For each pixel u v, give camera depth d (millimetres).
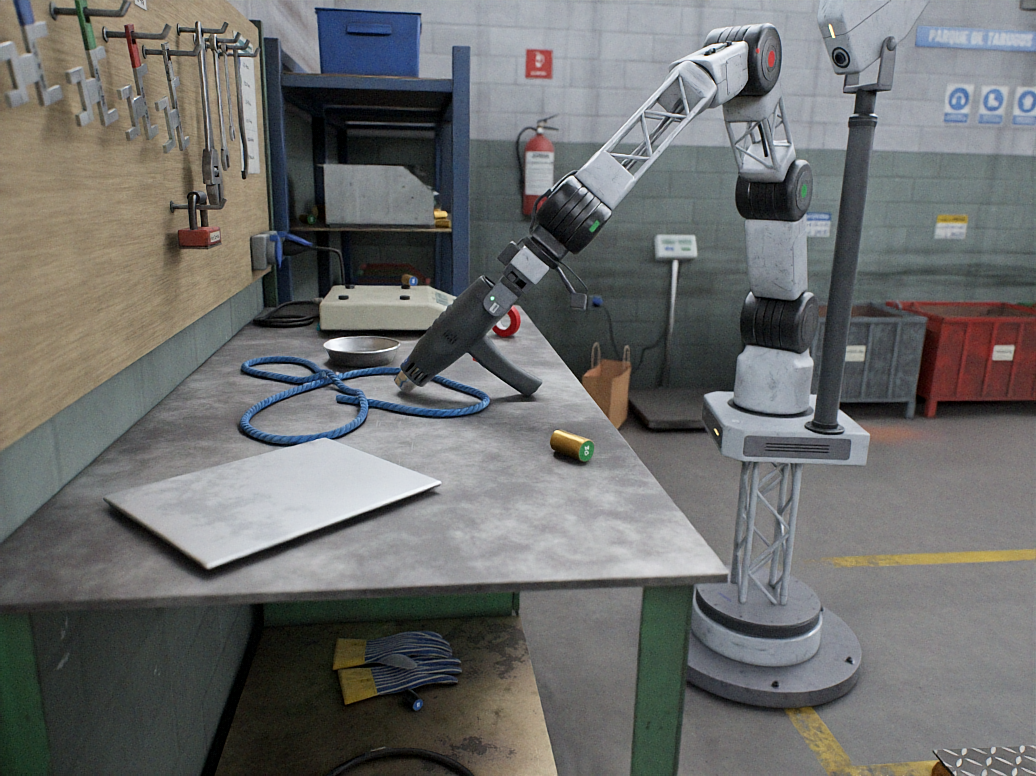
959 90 4638
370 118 3878
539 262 1242
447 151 3266
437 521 853
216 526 799
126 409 1134
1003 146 4763
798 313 1908
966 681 2096
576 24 4296
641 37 4354
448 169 3284
